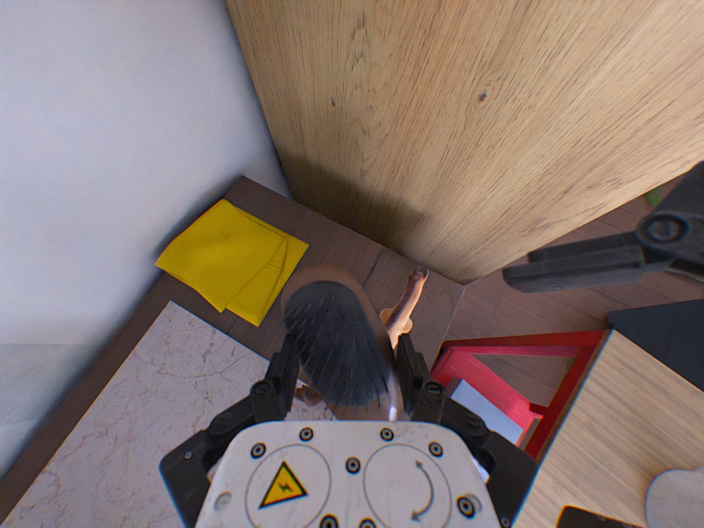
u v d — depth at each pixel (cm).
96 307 40.7
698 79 20.2
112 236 37.7
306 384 41.9
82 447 39.2
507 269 10.9
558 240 155.5
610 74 22.4
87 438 39.6
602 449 45.0
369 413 19.1
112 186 34.6
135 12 28.4
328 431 11.3
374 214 63.6
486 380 118.9
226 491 9.3
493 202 41.3
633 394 47.6
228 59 41.0
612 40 20.7
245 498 9.0
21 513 36.8
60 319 36.6
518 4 21.6
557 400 50.7
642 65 21.0
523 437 125.3
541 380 132.8
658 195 163.9
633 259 8.4
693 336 102.5
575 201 34.2
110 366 42.8
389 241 72.4
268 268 47.3
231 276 46.6
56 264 33.0
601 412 46.7
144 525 36.5
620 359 49.3
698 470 43.8
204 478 11.0
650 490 43.0
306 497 8.9
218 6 35.9
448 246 59.3
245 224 49.7
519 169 34.2
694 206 8.3
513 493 10.5
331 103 40.4
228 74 42.2
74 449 39.1
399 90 33.1
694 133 23.0
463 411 13.6
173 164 41.0
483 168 36.9
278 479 9.5
